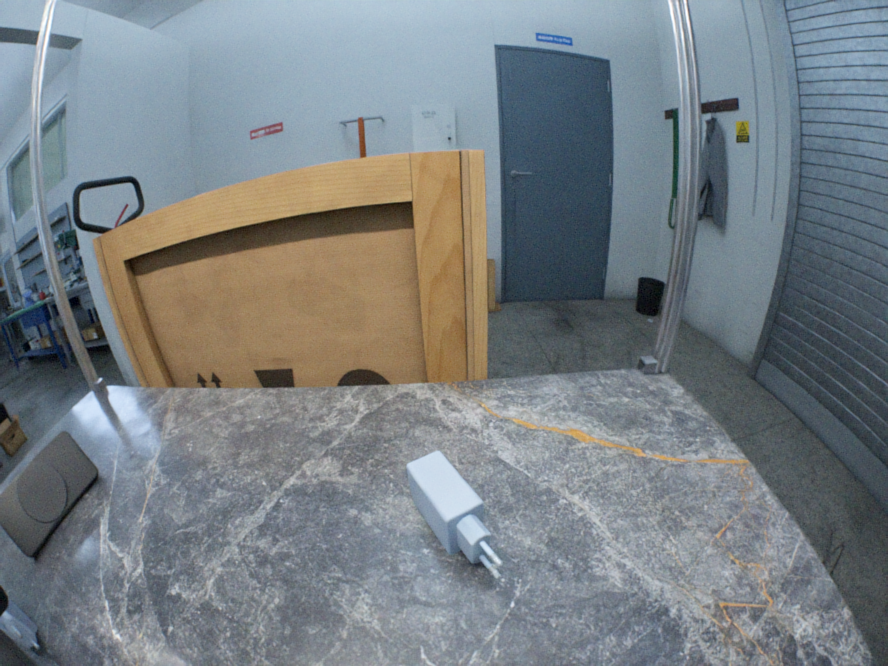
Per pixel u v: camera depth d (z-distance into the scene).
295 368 0.490
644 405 0.315
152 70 1.151
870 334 0.616
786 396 1.164
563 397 0.342
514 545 0.194
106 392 0.360
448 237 0.393
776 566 0.120
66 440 0.185
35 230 1.733
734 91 1.143
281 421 0.322
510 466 0.261
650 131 2.009
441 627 0.144
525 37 1.693
